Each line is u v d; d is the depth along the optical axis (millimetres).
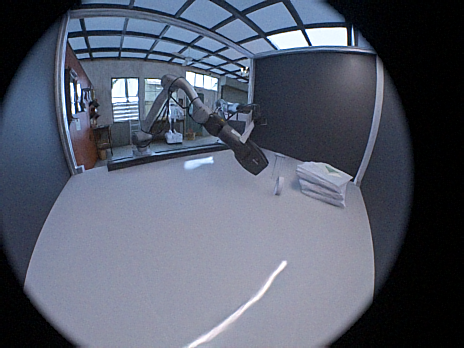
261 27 1694
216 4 1144
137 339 86
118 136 4171
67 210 301
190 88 448
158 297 156
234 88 6277
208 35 632
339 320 67
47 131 307
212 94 5840
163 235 283
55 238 199
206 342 95
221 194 454
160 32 2092
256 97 1088
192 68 4693
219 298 160
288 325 99
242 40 2372
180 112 4442
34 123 217
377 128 343
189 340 97
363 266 132
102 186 459
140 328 103
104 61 2742
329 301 108
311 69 599
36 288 76
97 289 139
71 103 989
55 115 365
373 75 253
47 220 238
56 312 66
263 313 128
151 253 235
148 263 213
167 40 2394
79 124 1645
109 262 196
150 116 577
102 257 202
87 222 279
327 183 368
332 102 574
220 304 151
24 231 131
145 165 682
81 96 1490
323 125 683
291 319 106
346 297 97
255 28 1692
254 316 126
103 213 323
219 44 2772
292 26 1328
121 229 282
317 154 776
